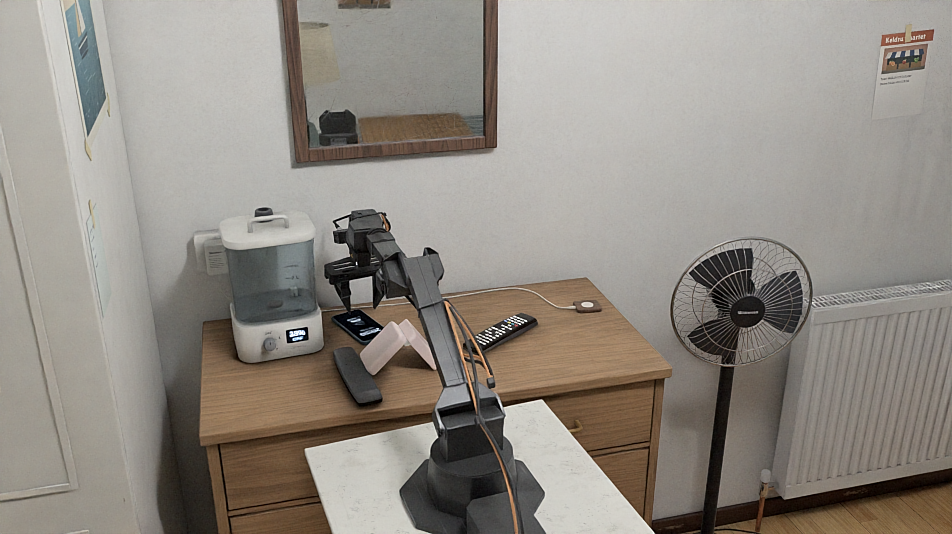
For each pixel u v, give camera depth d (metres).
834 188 2.283
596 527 1.285
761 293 2.039
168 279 1.916
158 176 1.828
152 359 1.835
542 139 2.020
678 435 2.461
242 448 1.587
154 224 1.864
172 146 1.813
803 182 2.251
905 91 2.225
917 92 2.236
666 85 2.050
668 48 2.016
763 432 2.540
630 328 1.911
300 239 1.705
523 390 1.684
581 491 1.361
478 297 2.057
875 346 2.398
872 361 2.416
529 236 2.105
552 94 1.985
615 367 1.757
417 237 2.031
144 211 1.848
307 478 1.647
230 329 1.912
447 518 1.290
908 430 2.553
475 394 1.316
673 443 2.467
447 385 1.322
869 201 2.328
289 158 1.885
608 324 1.929
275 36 1.784
